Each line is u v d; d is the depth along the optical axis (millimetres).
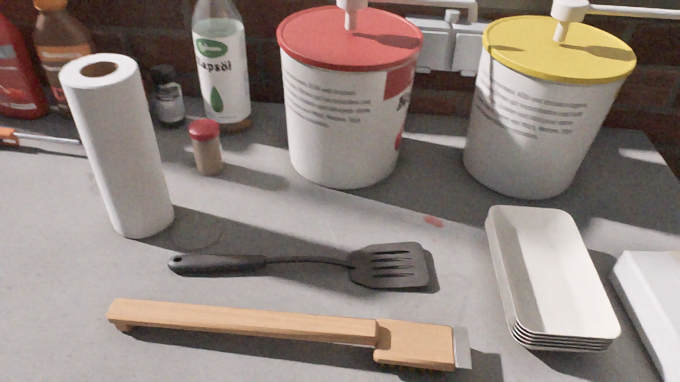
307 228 694
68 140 783
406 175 795
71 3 858
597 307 557
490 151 739
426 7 821
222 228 687
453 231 702
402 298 608
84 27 799
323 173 745
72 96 529
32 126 857
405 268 646
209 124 737
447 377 531
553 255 640
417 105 941
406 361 511
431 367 513
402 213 726
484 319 590
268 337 559
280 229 691
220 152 767
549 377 536
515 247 648
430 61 817
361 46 659
